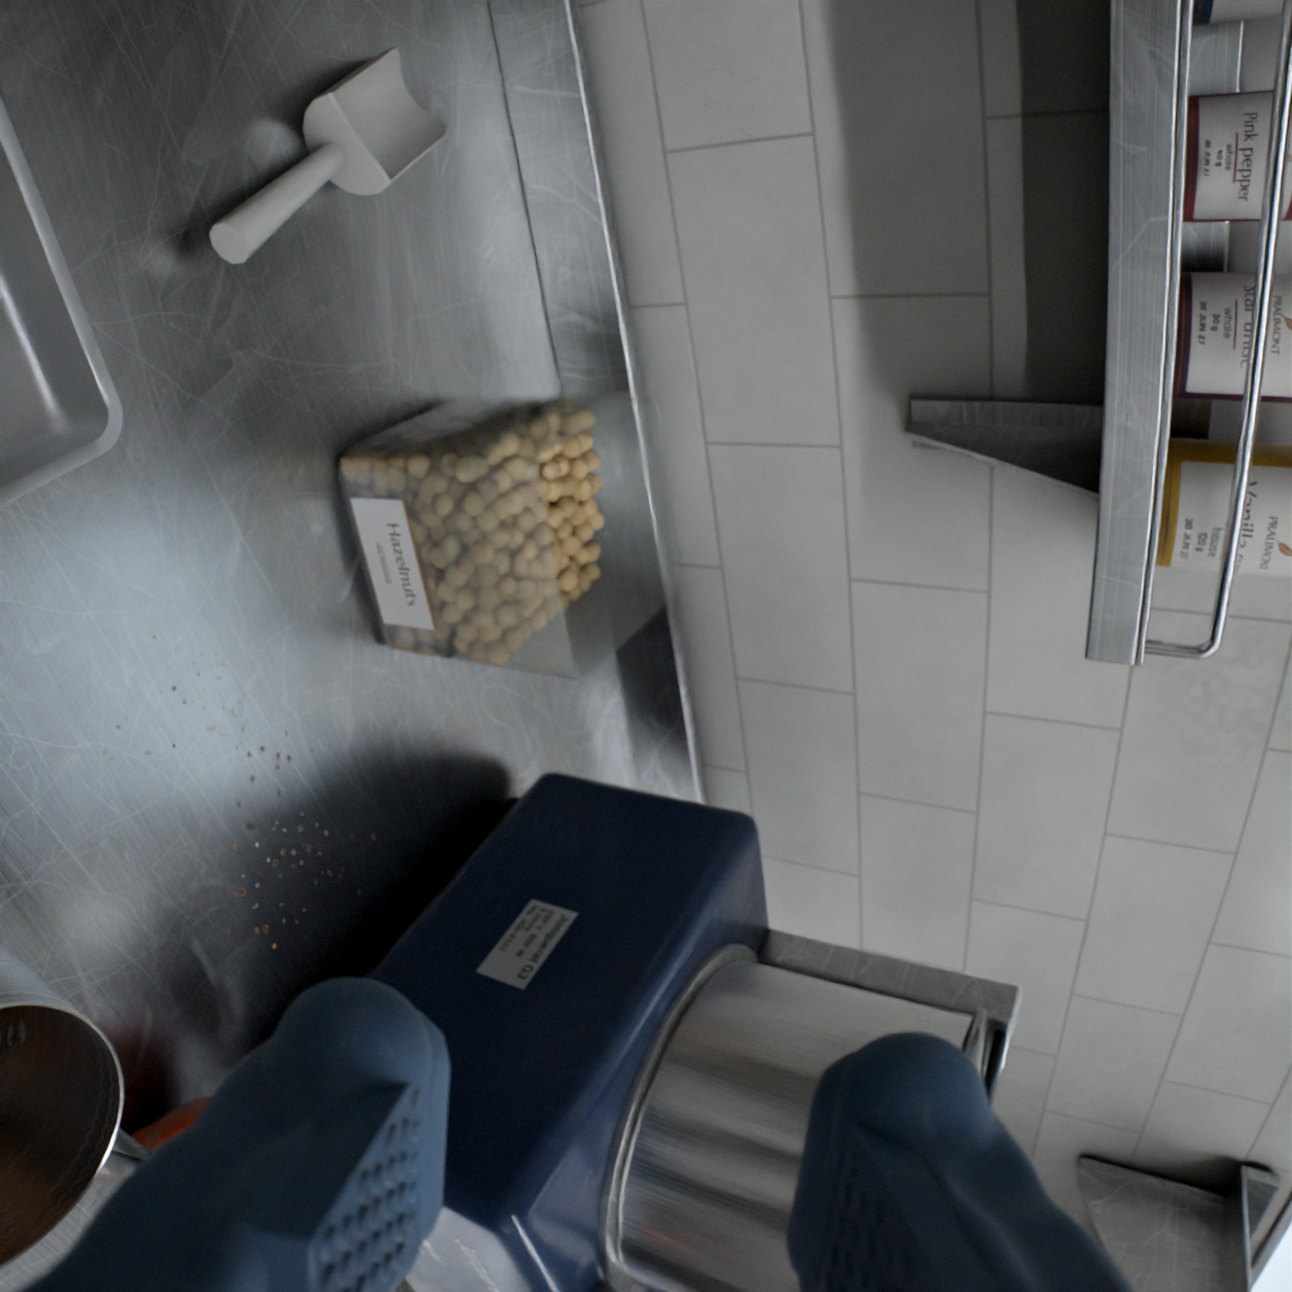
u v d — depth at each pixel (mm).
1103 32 407
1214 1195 782
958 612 619
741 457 637
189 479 395
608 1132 431
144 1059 392
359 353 479
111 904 375
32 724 338
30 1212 254
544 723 681
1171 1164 800
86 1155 267
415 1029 95
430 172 506
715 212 554
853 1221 87
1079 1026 762
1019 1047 811
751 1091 436
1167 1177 812
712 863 542
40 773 342
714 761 801
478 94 532
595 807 603
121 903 379
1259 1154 739
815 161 510
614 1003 460
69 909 356
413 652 512
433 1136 97
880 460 590
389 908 545
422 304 517
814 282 549
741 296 576
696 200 556
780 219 538
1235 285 374
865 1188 86
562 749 707
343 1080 88
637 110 541
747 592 693
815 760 747
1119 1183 824
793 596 676
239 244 366
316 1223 67
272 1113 85
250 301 411
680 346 615
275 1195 70
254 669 440
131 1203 67
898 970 569
